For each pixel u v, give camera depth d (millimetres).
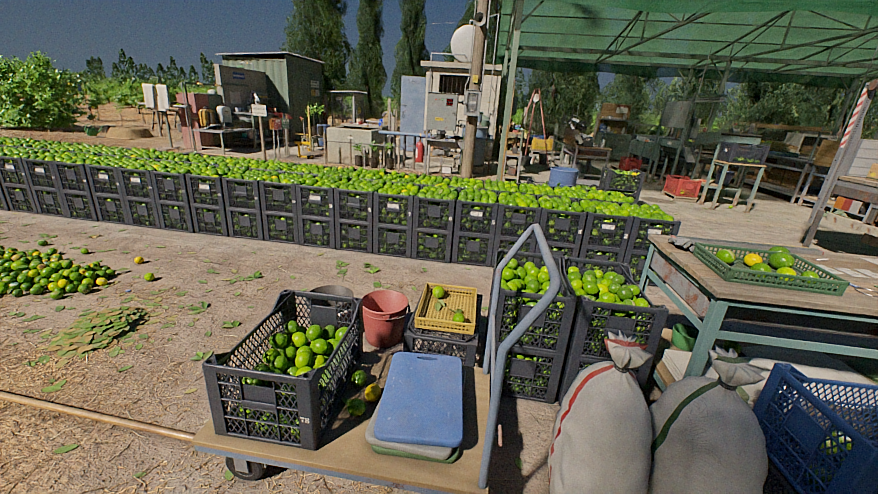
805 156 7199
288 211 3511
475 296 2095
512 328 1755
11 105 9613
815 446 1106
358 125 8714
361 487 1385
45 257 2908
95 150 4337
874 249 4697
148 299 2514
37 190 3895
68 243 3295
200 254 3255
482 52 6759
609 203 3486
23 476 1342
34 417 1579
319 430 1264
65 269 2617
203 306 2454
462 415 1322
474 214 3245
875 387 1258
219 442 1257
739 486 1077
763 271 1404
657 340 1647
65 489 1310
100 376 1825
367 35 14735
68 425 1555
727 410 1115
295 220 3524
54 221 3784
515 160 10742
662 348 1941
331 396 1355
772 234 5055
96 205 3793
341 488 1379
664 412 1285
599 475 1129
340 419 1380
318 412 1237
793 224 5662
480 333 2388
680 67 11492
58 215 3909
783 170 7931
